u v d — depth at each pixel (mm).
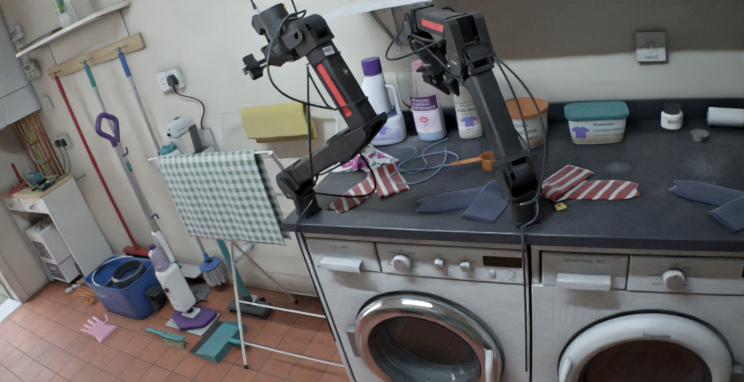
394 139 1504
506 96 1416
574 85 1296
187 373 2084
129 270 2653
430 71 1205
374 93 1442
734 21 980
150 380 2090
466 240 1008
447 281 1148
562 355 1115
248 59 1059
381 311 1247
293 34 912
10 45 2479
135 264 2649
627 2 1104
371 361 1395
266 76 1791
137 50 2034
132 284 2441
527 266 1017
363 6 1234
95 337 2500
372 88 1439
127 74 2027
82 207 2803
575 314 1023
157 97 2136
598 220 899
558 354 1109
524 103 1278
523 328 1117
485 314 1149
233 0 1670
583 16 1182
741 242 713
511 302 1091
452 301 1187
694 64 1093
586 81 1273
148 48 1995
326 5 1523
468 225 1015
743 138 991
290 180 1181
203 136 2111
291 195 1195
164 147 1912
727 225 753
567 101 1328
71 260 3132
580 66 1259
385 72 1563
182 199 1588
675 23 1067
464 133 1405
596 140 1171
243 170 1372
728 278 791
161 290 2515
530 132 1224
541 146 1247
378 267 1224
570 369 1056
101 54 2140
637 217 868
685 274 837
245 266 2516
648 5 1080
